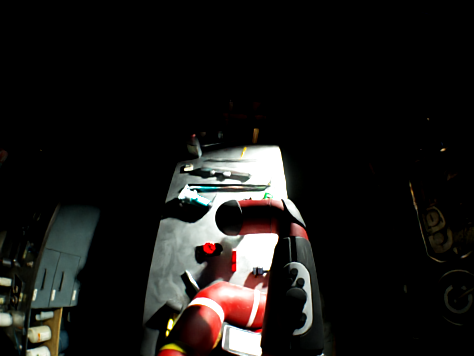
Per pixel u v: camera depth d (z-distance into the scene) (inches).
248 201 14.26
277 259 9.51
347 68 100.15
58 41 32.31
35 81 29.82
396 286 45.78
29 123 32.31
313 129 105.56
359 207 70.30
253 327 14.11
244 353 8.16
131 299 49.80
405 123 94.50
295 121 109.90
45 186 39.14
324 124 109.75
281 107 119.95
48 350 17.83
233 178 42.42
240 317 14.43
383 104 141.78
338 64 101.81
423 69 61.52
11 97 22.09
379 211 69.26
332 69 123.57
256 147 48.55
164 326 23.18
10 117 23.75
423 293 26.16
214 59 195.12
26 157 33.20
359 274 53.63
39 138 38.20
